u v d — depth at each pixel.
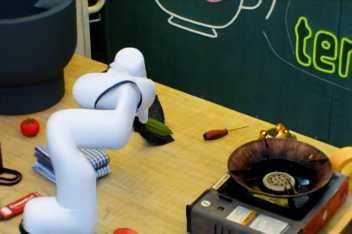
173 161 2.742
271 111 3.795
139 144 2.820
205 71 3.916
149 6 3.947
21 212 2.534
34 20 2.756
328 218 2.476
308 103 3.665
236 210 2.387
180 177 2.673
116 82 2.082
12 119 2.942
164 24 3.940
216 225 2.370
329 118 3.635
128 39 4.105
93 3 4.142
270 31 3.625
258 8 3.612
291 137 2.689
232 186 2.464
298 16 3.517
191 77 3.978
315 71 3.579
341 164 2.563
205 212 2.382
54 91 2.993
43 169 2.660
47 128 2.017
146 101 2.304
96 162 2.630
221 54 3.823
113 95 2.079
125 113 2.026
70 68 3.227
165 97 3.059
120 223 2.493
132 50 2.404
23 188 2.628
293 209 2.367
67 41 2.890
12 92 2.916
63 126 2.012
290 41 3.584
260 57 3.709
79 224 2.012
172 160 2.747
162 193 2.608
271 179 2.491
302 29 3.532
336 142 3.665
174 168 2.712
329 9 3.423
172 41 3.954
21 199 2.561
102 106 2.098
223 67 3.847
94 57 4.288
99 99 2.073
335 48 3.467
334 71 3.527
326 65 3.537
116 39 4.150
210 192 2.460
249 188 2.377
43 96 2.962
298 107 3.703
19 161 2.742
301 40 3.556
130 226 2.482
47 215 2.004
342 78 3.519
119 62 2.387
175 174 2.686
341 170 2.703
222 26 3.745
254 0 3.607
